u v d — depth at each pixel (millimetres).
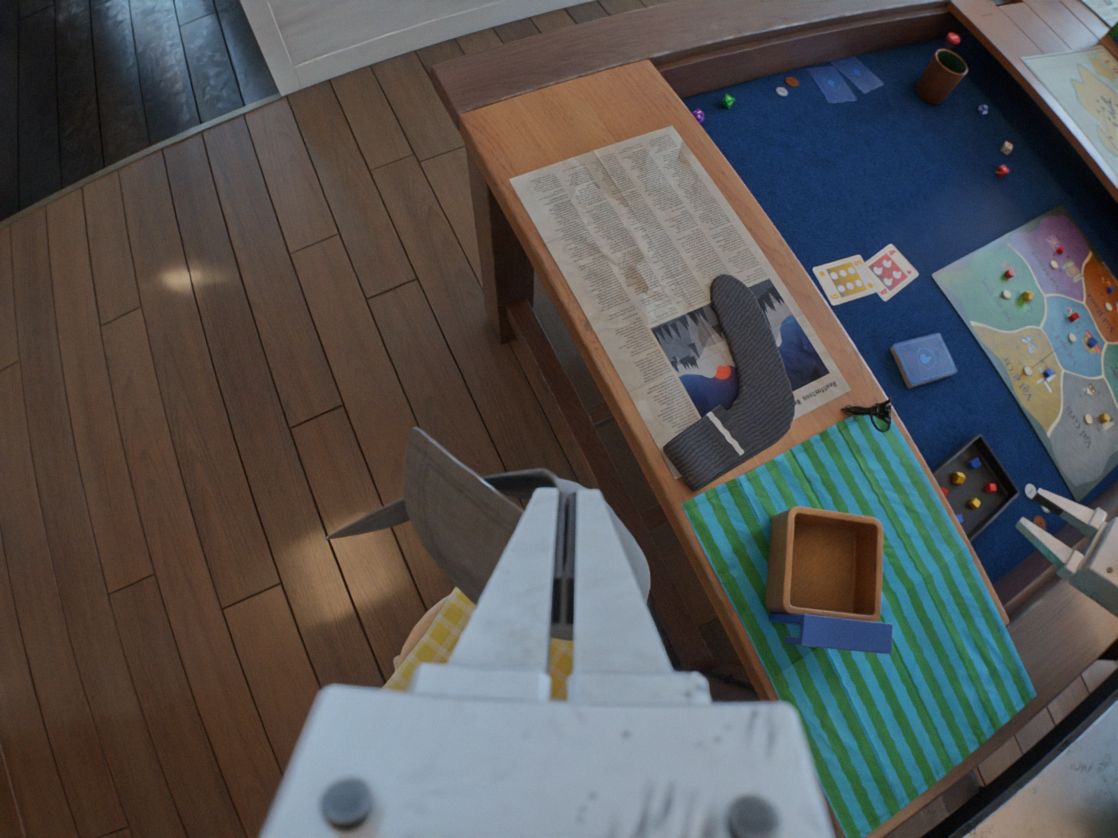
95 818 1103
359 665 1246
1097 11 957
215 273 1528
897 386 763
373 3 1588
